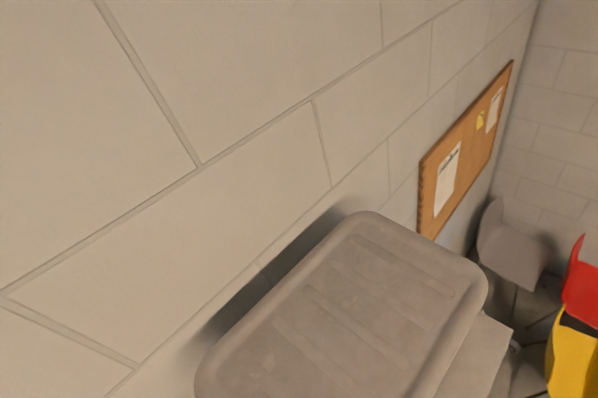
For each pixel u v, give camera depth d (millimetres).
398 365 426
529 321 2451
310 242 723
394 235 584
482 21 1080
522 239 2439
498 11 1173
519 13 1406
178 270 464
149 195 390
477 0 980
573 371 1804
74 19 283
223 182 471
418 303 488
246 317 489
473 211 2355
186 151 407
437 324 463
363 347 448
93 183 339
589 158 1939
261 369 435
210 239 490
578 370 1806
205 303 531
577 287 2149
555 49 1692
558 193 2210
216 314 562
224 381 430
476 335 683
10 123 276
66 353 383
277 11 439
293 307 499
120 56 318
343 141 681
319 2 491
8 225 299
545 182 2217
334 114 623
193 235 462
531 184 2293
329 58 554
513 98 1984
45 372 373
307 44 503
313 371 431
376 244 571
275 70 472
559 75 1756
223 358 452
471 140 1496
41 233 320
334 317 481
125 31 314
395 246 567
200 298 518
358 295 505
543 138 2030
